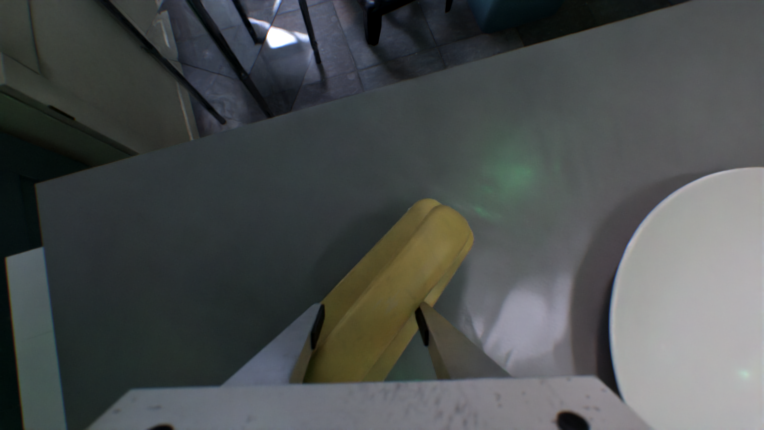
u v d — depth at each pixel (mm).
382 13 1161
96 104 673
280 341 133
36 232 518
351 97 264
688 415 215
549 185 254
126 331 227
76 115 598
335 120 260
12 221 480
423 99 265
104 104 698
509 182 253
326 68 1275
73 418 216
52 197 243
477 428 66
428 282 156
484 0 1220
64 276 233
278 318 230
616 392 226
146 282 233
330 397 75
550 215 249
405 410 71
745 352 224
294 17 1315
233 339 227
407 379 225
